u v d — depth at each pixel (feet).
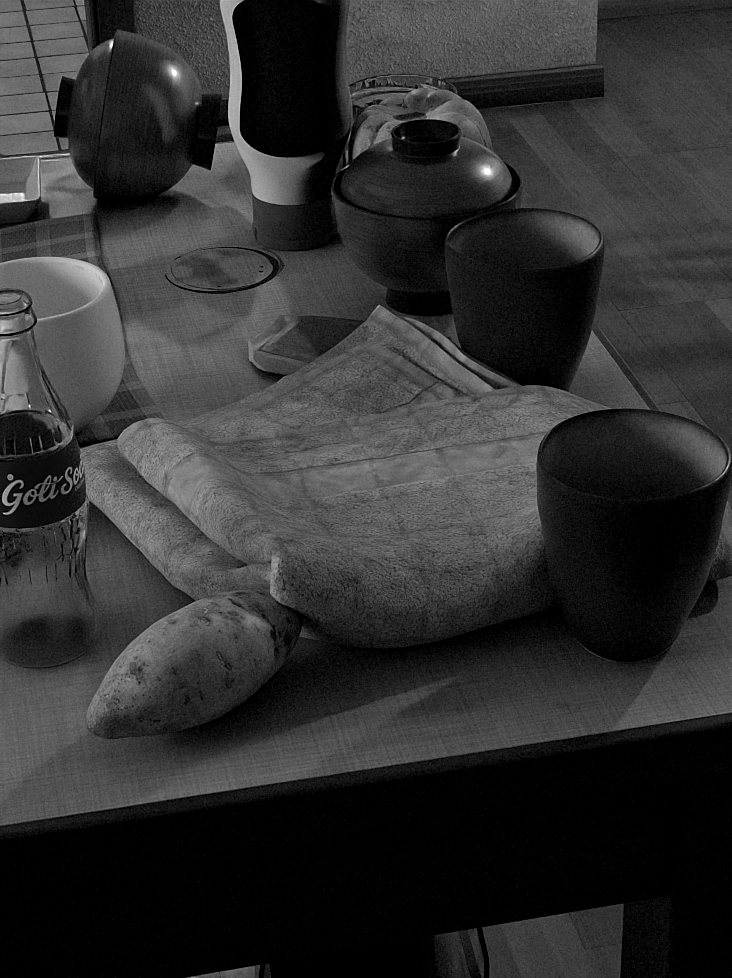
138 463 3.411
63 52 13.399
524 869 3.056
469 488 3.290
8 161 4.730
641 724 2.915
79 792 2.816
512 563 3.089
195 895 2.948
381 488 3.297
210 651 2.850
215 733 2.924
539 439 3.425
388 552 3.088
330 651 3.093
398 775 2.837
